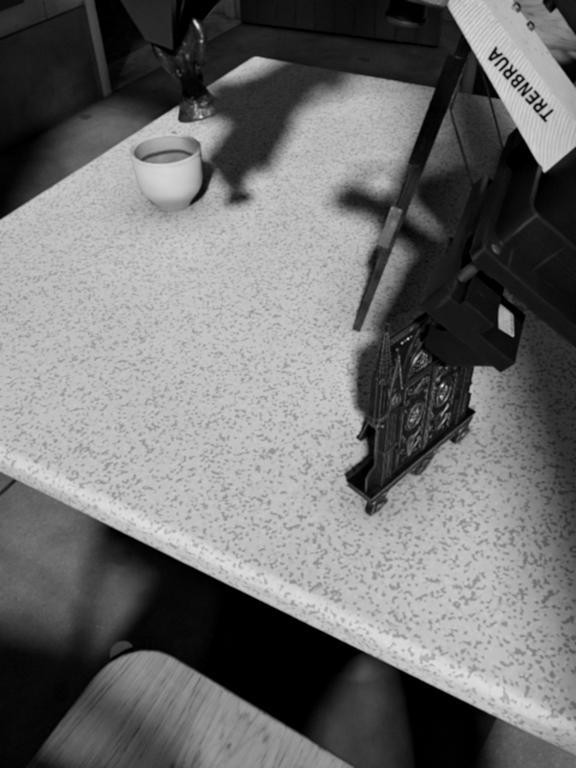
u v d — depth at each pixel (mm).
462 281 288
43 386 488
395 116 785
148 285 570
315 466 431
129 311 546
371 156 719
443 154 718
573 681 334
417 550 387
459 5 261
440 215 634
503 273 274
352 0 3021
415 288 557
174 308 547
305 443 445
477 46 267
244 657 1093
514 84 271
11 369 502
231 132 767
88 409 471
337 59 2940
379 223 627
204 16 415
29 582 1221
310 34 3167
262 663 1082
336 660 1061
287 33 3184
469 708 1030
